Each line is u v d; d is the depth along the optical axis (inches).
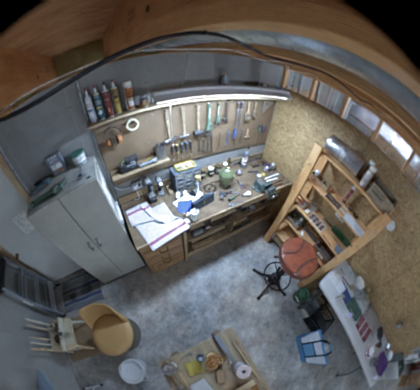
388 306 40.79
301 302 77.86
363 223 50.09
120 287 88.67
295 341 71.88
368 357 35.95
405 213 28.68
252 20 2.01
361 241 43.38
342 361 59.95
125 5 4.58
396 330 33.58
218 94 33.61
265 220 111.75
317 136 54.33
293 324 76.91
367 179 35.11
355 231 46.34
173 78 40.08
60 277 88.08
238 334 76.38
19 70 5.73
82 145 44.26
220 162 81.90
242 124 66.77
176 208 70.74
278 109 64.08
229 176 69.72
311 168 53.63
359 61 2.18
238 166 86.03
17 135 26.67
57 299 82.16
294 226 78.78
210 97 45.44
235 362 45.32
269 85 53.03
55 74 20.92
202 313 82.39
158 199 73.44
